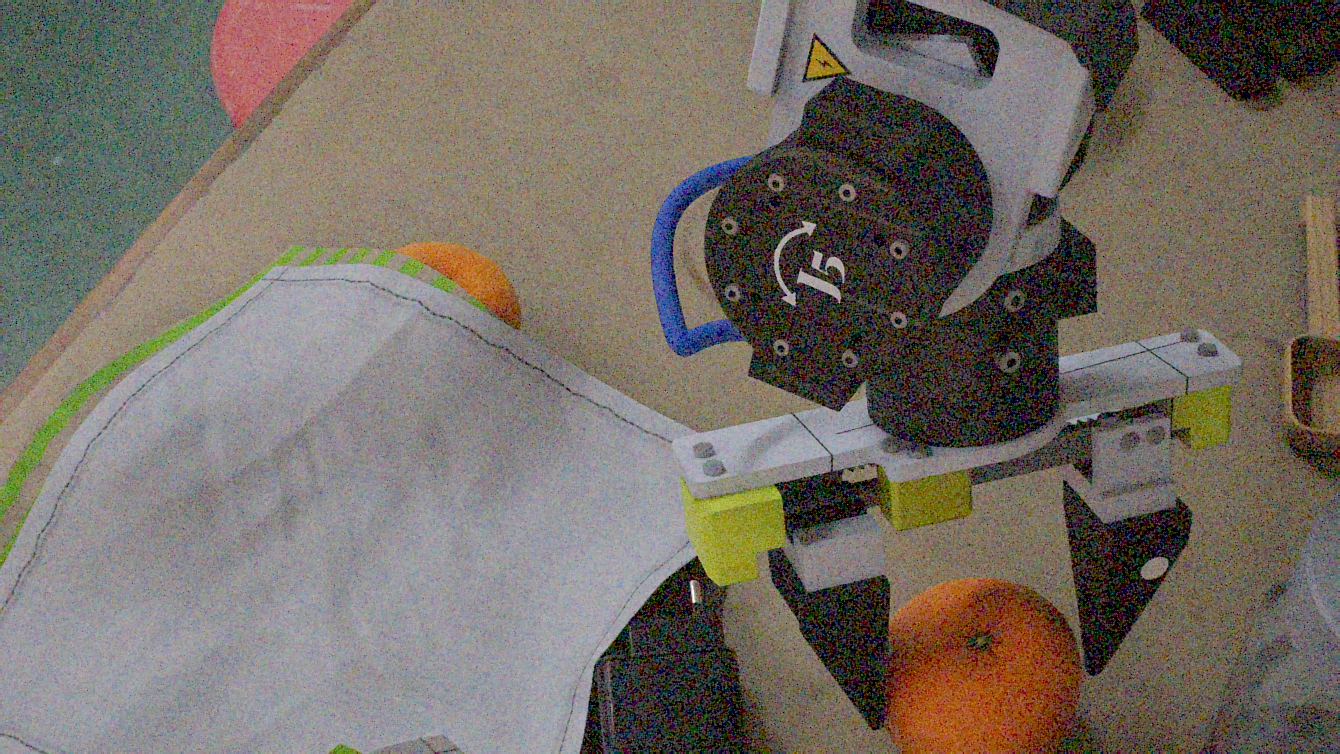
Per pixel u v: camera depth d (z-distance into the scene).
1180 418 0.554
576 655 0.599
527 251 0.723
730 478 0.520
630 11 0.809
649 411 0.667
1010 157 0.451
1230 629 0.619
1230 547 0.639
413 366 0.638
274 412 0.635
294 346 0.644
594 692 0.606
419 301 0.642
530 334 0.698
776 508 0.517
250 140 0.764
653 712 0.568
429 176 0.748
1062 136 0.438
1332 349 0.682
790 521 0.538
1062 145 0.439
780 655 0.614
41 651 0.606
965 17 0.440
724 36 0.799
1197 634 0.618
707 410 0.676
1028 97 0.442
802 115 0.424
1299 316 0.704
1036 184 0.447
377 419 0.639
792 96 0.470
